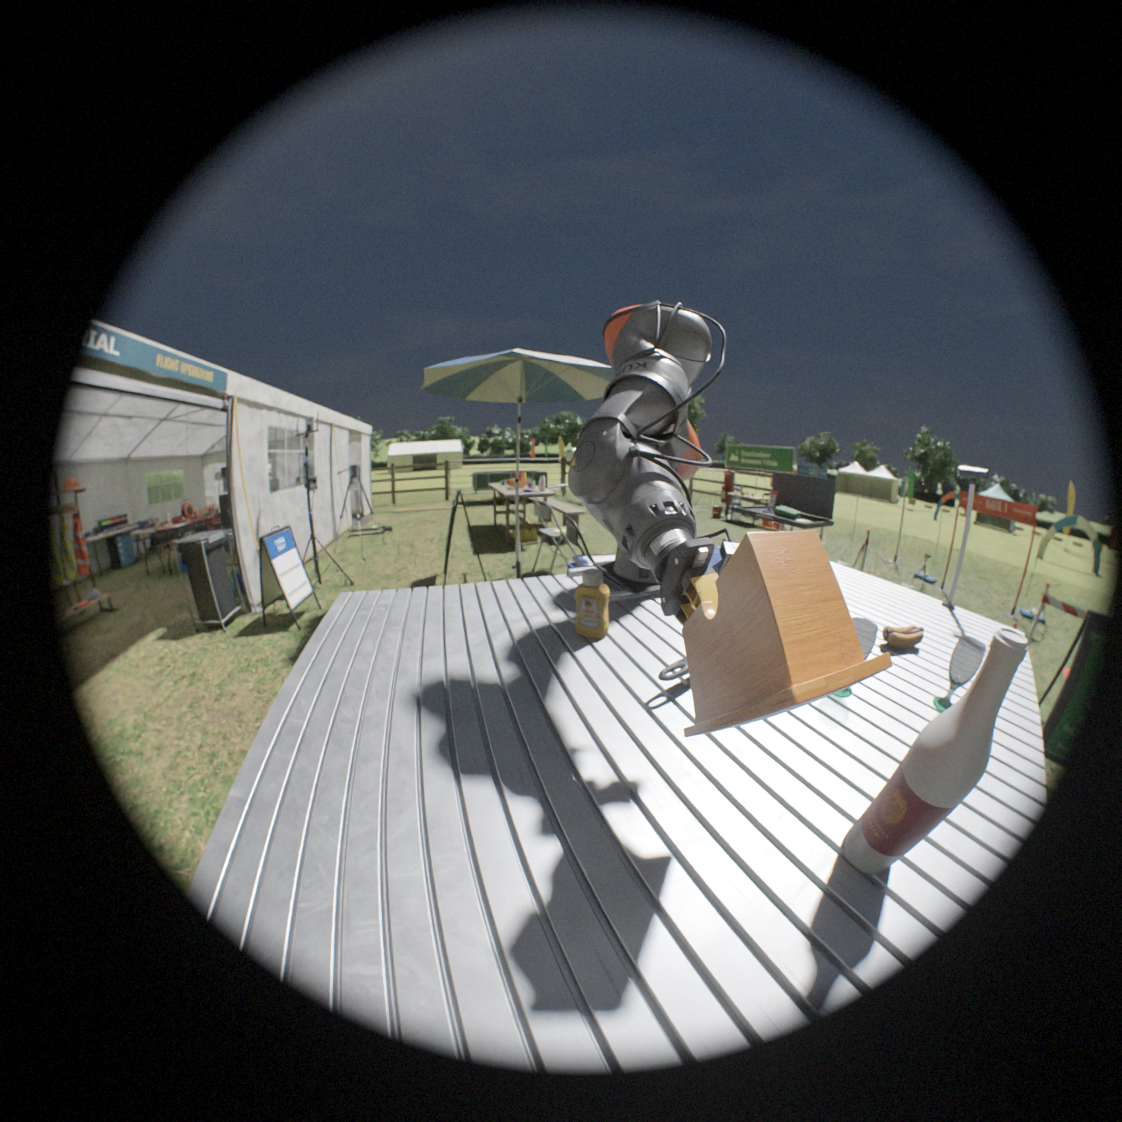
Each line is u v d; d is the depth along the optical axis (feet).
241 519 6.254
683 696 1.650
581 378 9.144
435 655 1.953
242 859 0.312
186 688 2.797
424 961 0.287
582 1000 0.250
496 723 1.424
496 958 0.354
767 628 0.515
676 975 0.295
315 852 0.498
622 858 0.760
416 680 1.667
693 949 0.368
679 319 1.786
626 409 1.438
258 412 6.736
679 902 0.539
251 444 6.574
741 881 0.567
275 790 0.653
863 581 3.187
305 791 0.725
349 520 18.093
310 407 10.818
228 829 0.374
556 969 0.334
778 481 6.560
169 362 2.349
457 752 1.196
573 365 8.212
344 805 0.749
